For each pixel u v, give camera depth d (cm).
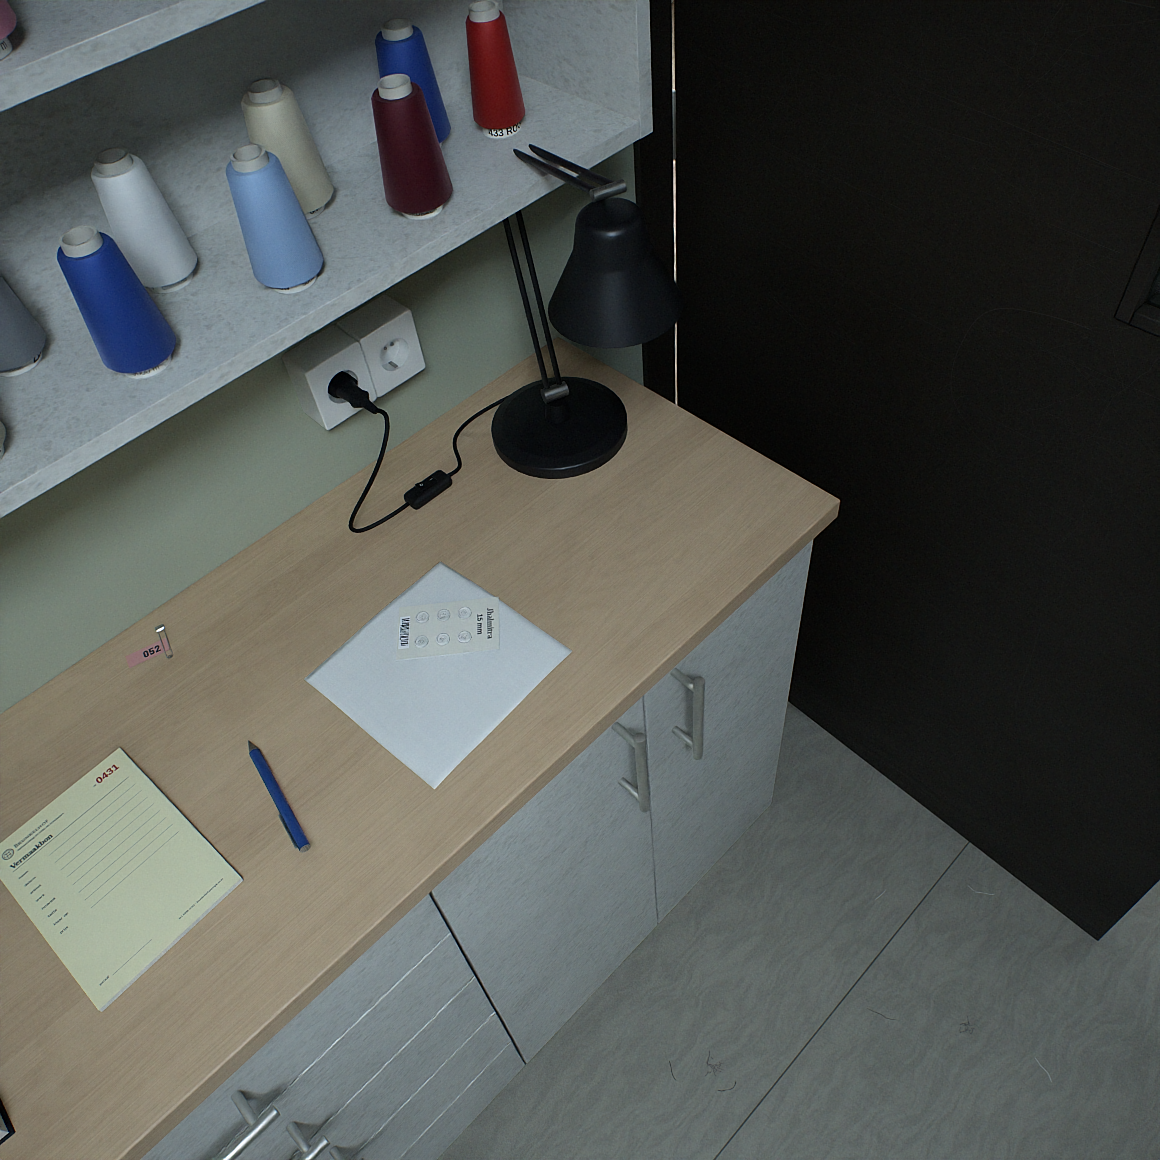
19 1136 75.8
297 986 81.2
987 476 120.9
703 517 109.9
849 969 163.5
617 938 147.9
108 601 103.6
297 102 81.6
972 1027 156.3
